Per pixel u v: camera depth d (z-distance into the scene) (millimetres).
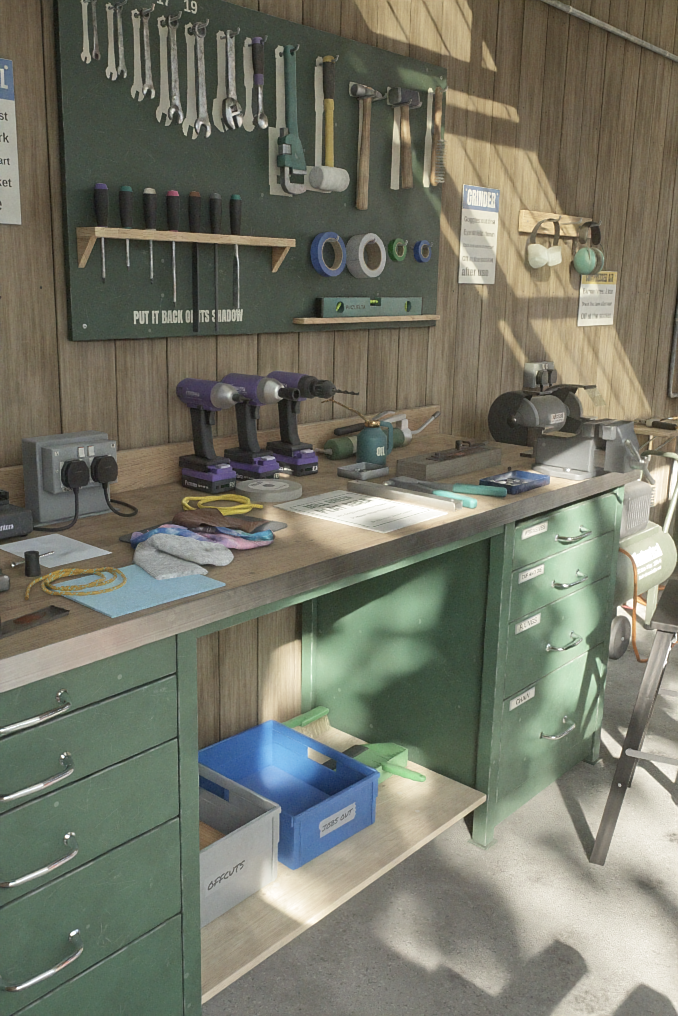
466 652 2311
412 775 2289
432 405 2989
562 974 1926
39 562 1593
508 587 2210
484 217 3036
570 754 2660
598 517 2512
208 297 2221
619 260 3811
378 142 2572
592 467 2371
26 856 1314
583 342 3699
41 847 1331
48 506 1831
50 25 1836
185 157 2103
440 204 2827
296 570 1587
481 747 2305
